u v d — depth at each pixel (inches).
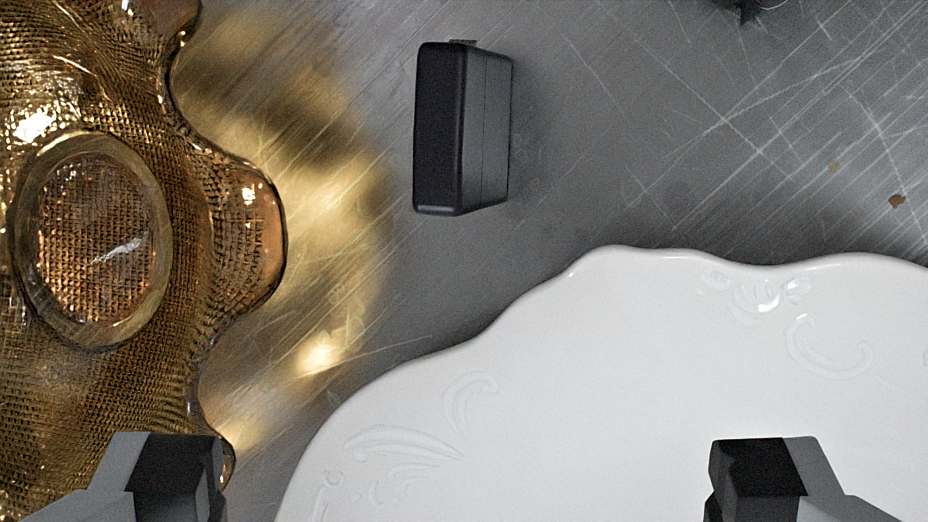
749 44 12.74
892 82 12.39
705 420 12.71
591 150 13.28
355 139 13.95
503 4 13.38
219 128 14.37
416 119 11.41
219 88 14.33
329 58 13.95
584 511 13.27
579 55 13.22
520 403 12.71
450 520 13.42
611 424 12.92
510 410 12.76
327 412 14.33
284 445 14.51
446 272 13.81
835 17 12.48
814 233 12.74
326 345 14.26
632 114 13.13
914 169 12.40
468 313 13.79
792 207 12.77
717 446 6.29
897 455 12.19
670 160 13.07
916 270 10.94
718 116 12.89
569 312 12.07
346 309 14.16
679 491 12.98
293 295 14.31
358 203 14.01
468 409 12.66
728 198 12.94
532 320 12.07
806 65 12.60
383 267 14.00
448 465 13.09
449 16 13.55
